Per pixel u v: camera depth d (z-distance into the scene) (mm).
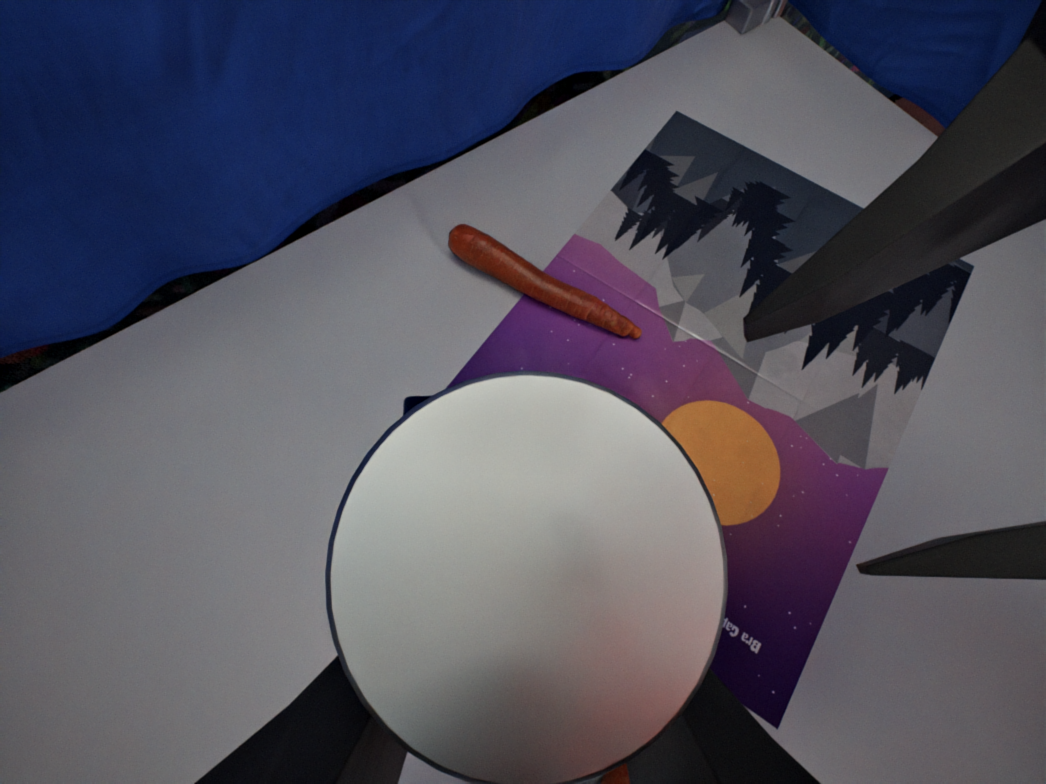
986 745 347
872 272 104
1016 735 351
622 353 437
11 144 303
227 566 359
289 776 58
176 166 353
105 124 316
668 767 75
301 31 352
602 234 481
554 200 492
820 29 602
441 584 55
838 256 100
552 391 59
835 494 404
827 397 434
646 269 470
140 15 285
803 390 435
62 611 343
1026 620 379
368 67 397
